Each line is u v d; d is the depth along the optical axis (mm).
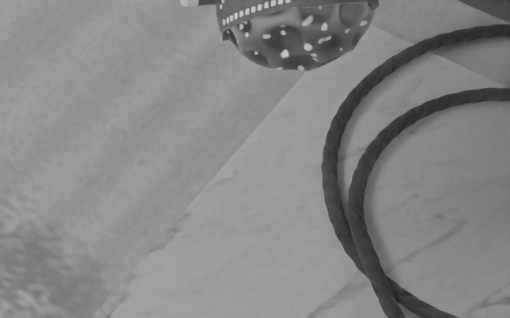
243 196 751
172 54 804
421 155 762
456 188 750
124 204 752
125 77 797
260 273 726
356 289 719
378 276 705
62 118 783
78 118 782
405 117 765
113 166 765
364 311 712
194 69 798
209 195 752
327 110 779
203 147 770
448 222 739
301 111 779
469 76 789
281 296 718
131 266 731
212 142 771
